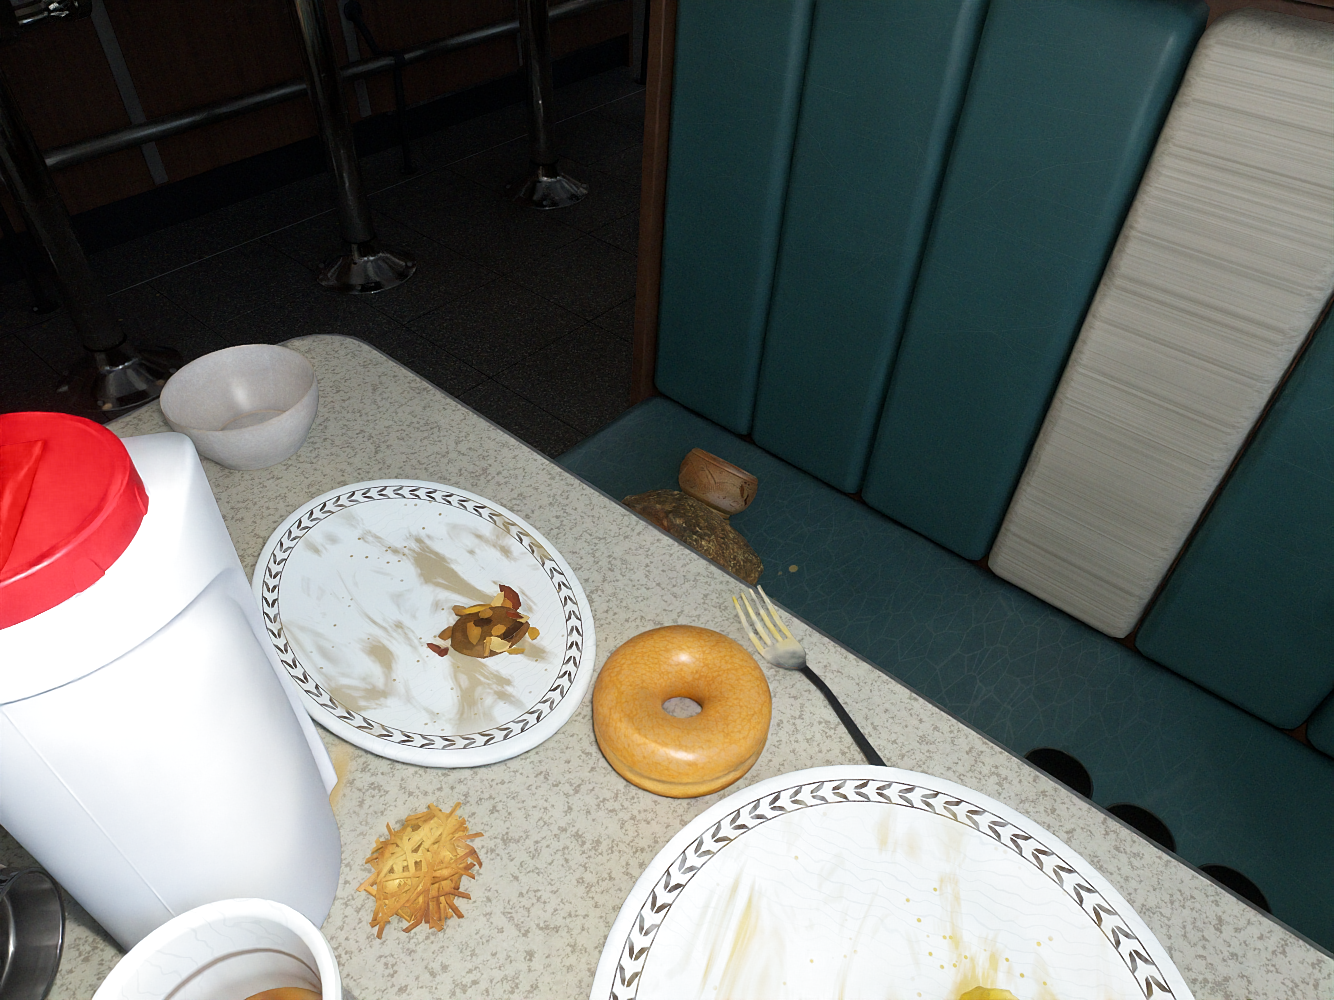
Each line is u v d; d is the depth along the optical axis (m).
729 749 0.442
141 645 0.268
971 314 0.831
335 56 1.945
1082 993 0.389
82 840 0.296
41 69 2.025
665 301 1.083
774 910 0.412
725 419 1.110
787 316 0.972
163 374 1.926
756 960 0.397
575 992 0.395
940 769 0.478
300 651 0.502
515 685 0.495
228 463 0.617
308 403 0.619
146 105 2.220
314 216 2.491
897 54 0.764
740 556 0.898
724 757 0.440
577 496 0.622
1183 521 0.795
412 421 0.676
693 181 0.970
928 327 0.867
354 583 0.547
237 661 0.320
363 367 0.724
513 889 0.427
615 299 2.220
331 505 0.582
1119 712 0.849
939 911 0.414
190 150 2.347
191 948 0.331
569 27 3.106
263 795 0.343
